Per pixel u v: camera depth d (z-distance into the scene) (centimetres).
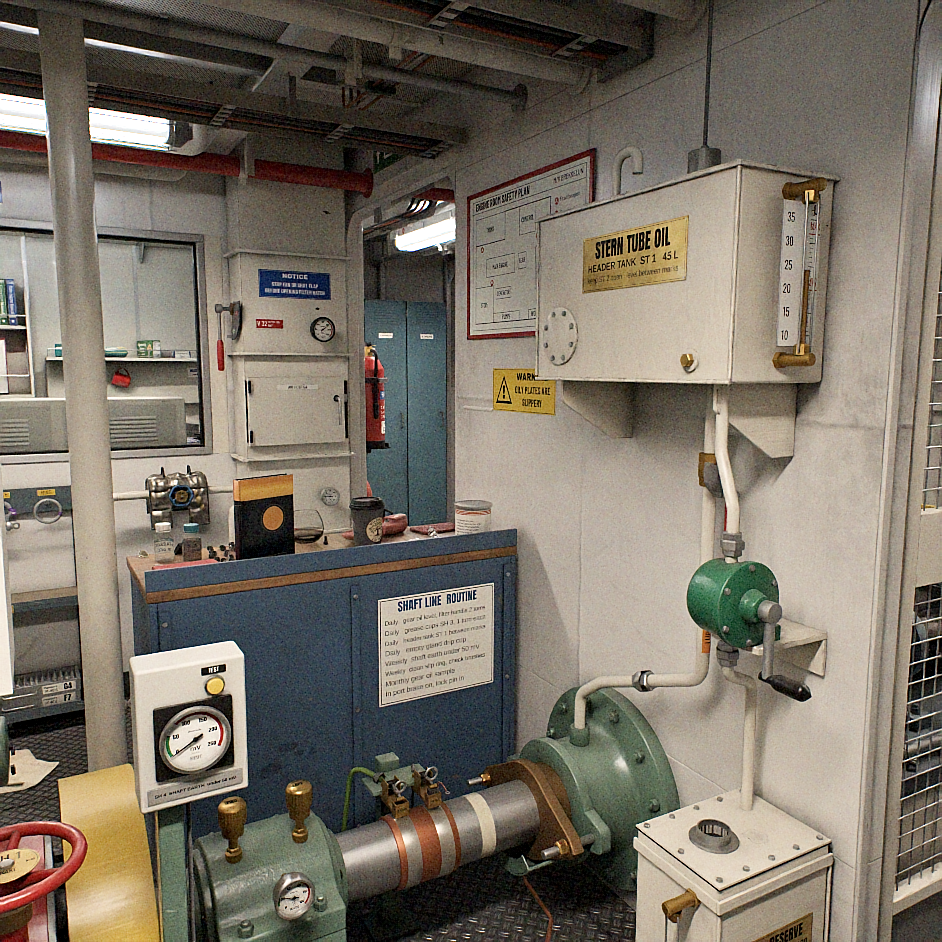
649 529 187.5
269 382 322.2
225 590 191.1
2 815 244.7
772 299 135.0
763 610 132.1
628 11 183.2
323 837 160.5
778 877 140.2
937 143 135.9
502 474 244.8
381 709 215.6
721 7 159.8
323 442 336.3
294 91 222.6
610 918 199.0
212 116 229.2
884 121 131.5
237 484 194.9
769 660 133.2
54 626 314.7
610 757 194.0
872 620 138.9
